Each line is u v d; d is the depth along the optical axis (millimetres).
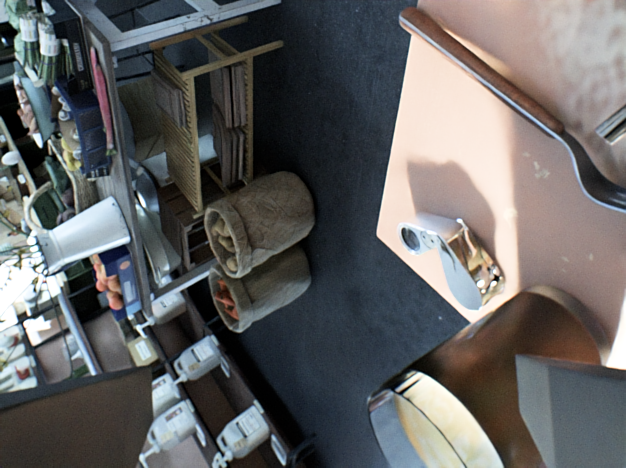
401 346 2299
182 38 2336
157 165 3042
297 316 3075
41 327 4488
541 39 301
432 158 399
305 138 2418
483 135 354
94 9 2080
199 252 2725
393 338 2331
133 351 3975
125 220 2343
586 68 285
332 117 2198
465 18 338
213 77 2506
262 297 2566
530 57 310
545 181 327
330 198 2400
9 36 7089
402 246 461
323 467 3461
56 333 4404
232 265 2361
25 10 2211
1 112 6171
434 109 383
